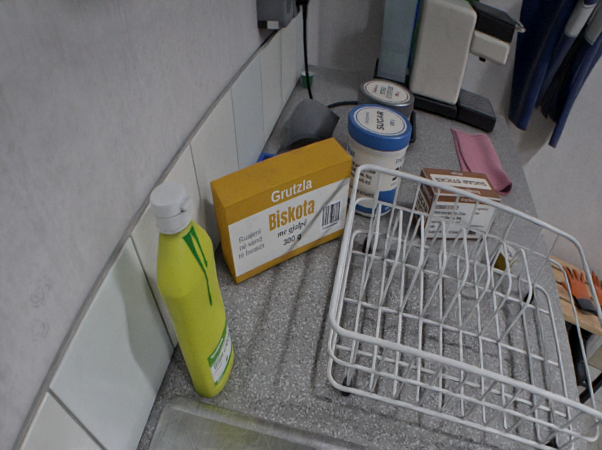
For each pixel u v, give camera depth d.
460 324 0.435
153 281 0.358
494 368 0.439
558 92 0.713
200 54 0.342
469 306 0.479
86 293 0.272
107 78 0.223
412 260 0.511
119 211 0.289
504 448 0.396
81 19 0.174
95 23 0.187
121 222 0.296
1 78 0.138
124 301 0.315
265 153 0.615
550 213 1.112
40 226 0.207
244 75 0.457
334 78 0.778
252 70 0.480
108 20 0.197
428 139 0.664
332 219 0.485
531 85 0.737
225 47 0.393
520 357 0.448
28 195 0.189
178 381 0.426
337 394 0.421
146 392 0.389
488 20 0.506
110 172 0.264
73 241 0.243
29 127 0.171
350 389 0.394
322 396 0.419
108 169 0.260
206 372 0.377
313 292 0.482
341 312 0.468
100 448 0.320
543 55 0.657
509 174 0.633
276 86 0.612
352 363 0.353
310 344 0.448
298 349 0.445
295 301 0.475
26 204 0.190
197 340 0.337
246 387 0.423
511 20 0.495
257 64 0.492
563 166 0.953
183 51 0.309
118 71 0.232
